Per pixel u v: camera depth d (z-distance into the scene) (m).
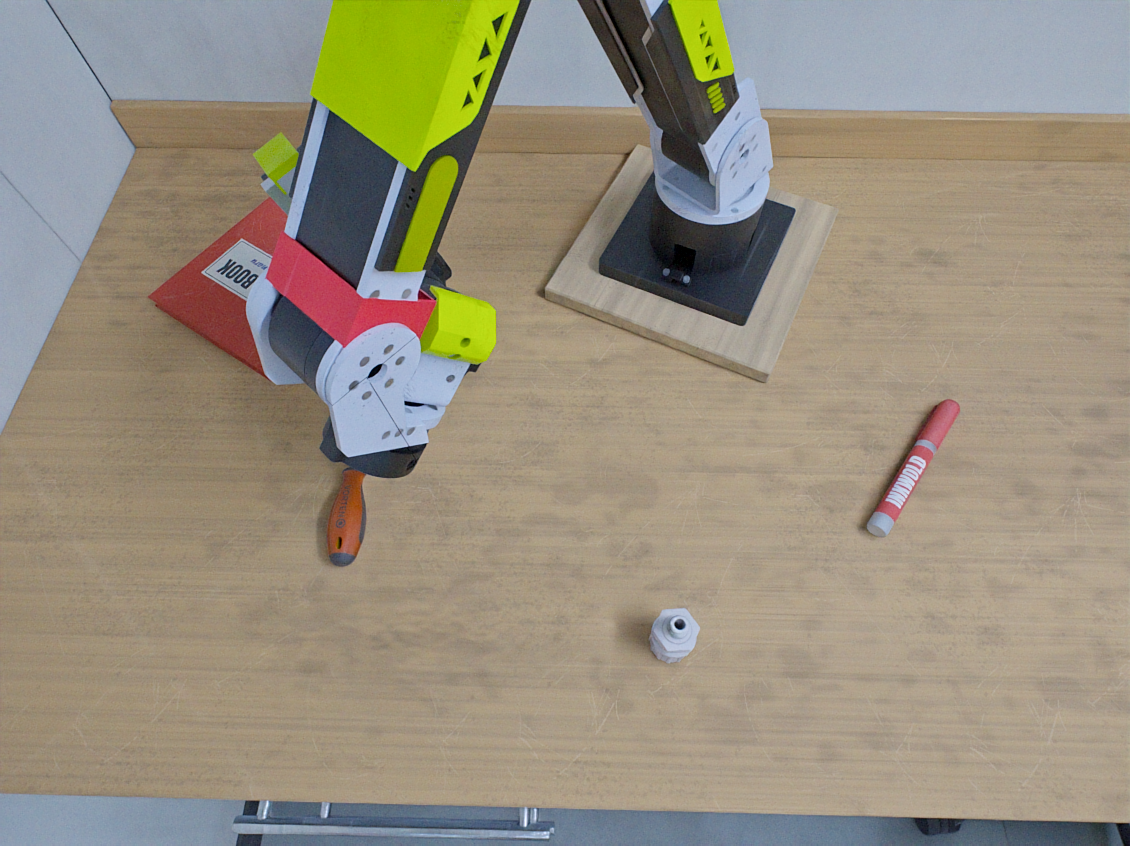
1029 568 0.522
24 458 0.567
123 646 0.495
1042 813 0.445
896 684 0.482
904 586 0.515
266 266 0.647
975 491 0.552
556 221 0.693
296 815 1.086
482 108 0.289
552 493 0.552
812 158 0.737
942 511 0.544
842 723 0.470
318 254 0.326
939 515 0.542
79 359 0.614
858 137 0.714
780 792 0.450
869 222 0.692
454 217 0.696
